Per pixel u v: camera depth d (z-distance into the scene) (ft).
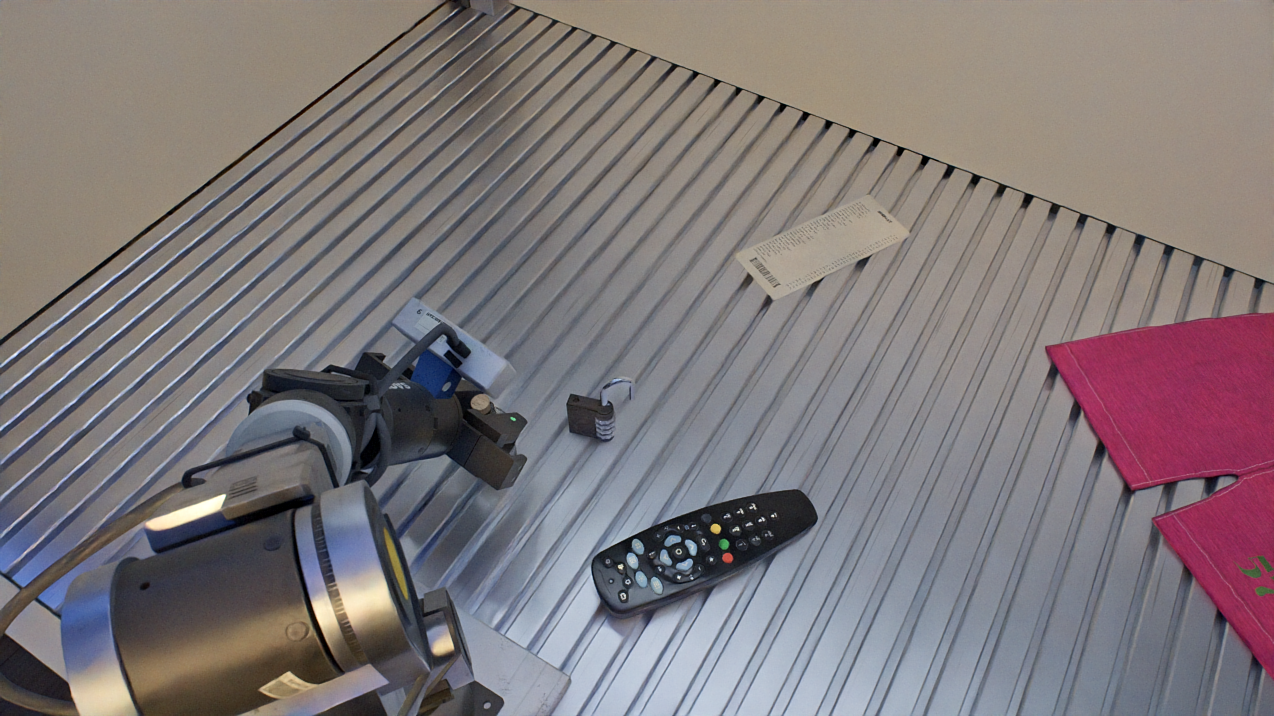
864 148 3.477
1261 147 2.791
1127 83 2.866
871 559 2.459
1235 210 2.975
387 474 2.592
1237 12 2.565
